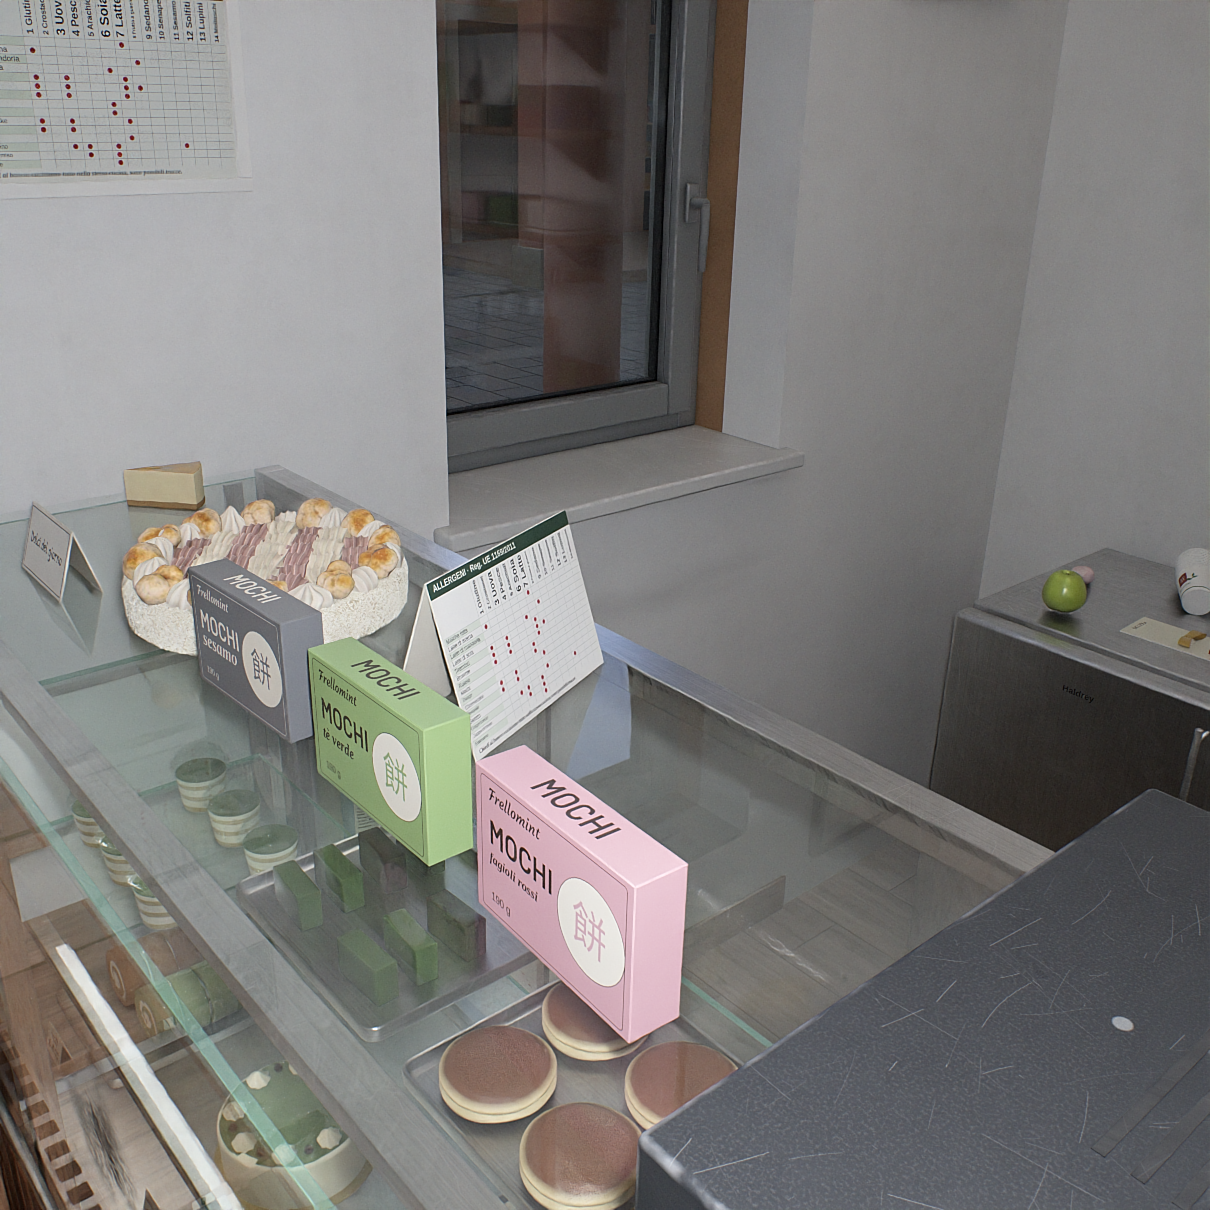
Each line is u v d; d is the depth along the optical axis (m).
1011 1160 0.392
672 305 2.280
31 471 1.413
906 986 0.470
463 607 0.894
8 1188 1.470
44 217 1.338
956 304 2.530
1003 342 2.694
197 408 1.522
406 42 1.553
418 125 1.600
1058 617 2.281
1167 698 2.018
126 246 1.405
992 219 2.521
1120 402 2.580
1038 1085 0.423
